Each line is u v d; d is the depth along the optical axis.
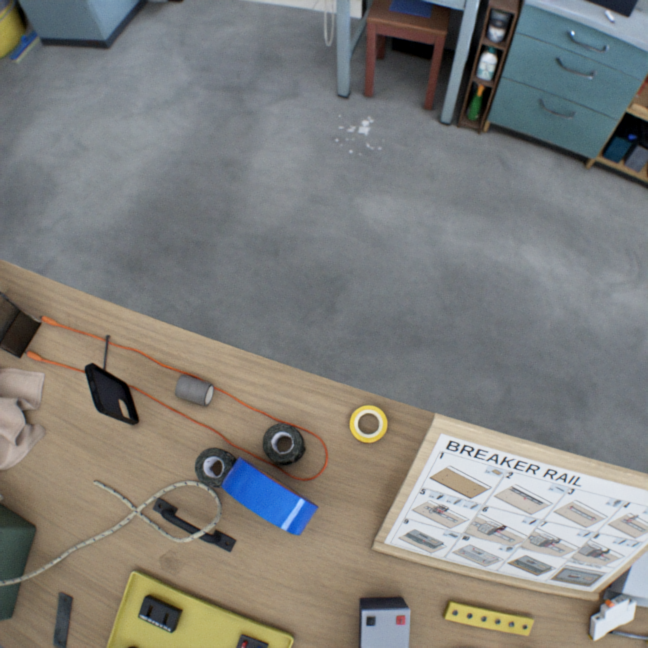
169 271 1.834
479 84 1.777
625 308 1.730
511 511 0.611
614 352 1.678
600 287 1.761
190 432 0.803
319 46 2.188
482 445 0.562
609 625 0.640
